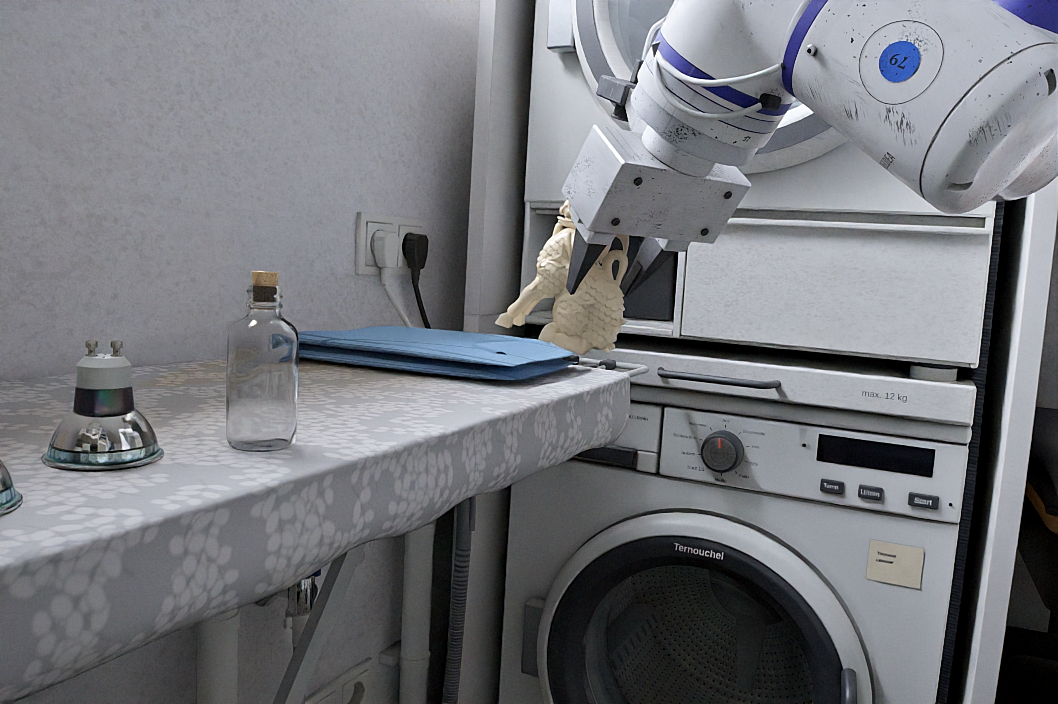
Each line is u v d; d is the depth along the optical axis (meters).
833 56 0.448
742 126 0.528
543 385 0.778
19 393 0.593
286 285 0.963
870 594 1.025
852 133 0.466
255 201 0.906
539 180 1.171
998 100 0.394
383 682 1.225
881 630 1.022
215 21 0.830
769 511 1.073
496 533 1.286
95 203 0.732
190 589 0.372
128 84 0.749
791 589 1.026
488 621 1.291
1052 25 0.496
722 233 1.066
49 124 0.686
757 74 0.486
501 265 1.215
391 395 0.681
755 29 0.485
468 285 1.175
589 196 0.579
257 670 0.979
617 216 0.581
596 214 0.573
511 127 1.200
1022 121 0.401
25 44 0.659
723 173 0.604
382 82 1.084
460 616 1.152
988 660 0.916
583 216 0.585
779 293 1.040
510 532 1.243
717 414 1.090
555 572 1.214
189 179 0.823
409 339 0.845
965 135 0.405
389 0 1.078
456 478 0.574
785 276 1.035
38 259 0.690
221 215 0.865
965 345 0.952
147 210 0.782
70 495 0.372
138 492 0.382
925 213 0.961
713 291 1.076
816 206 1.012
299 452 0.475
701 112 0.524
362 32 1.037
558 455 0.737
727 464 1.063
